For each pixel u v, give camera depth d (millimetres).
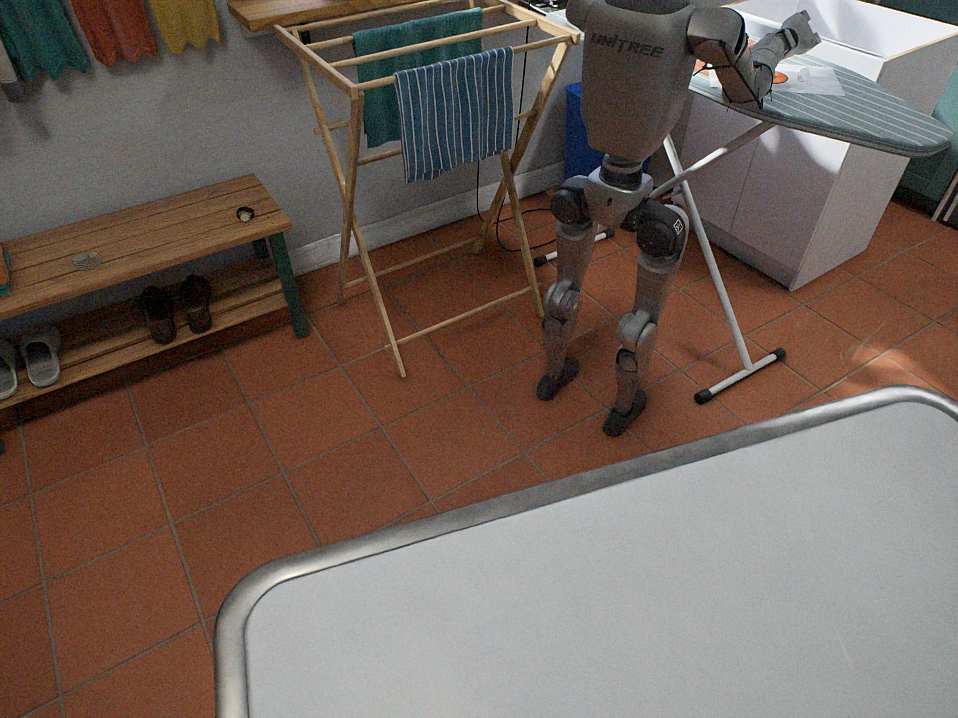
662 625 482
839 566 514
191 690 1392
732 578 508
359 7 1822
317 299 2356
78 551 1633
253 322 2267
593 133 1356
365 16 1774
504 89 1613
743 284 2394
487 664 463
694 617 486
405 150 1594
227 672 462
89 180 1894
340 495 1746
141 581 1573
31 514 1713
